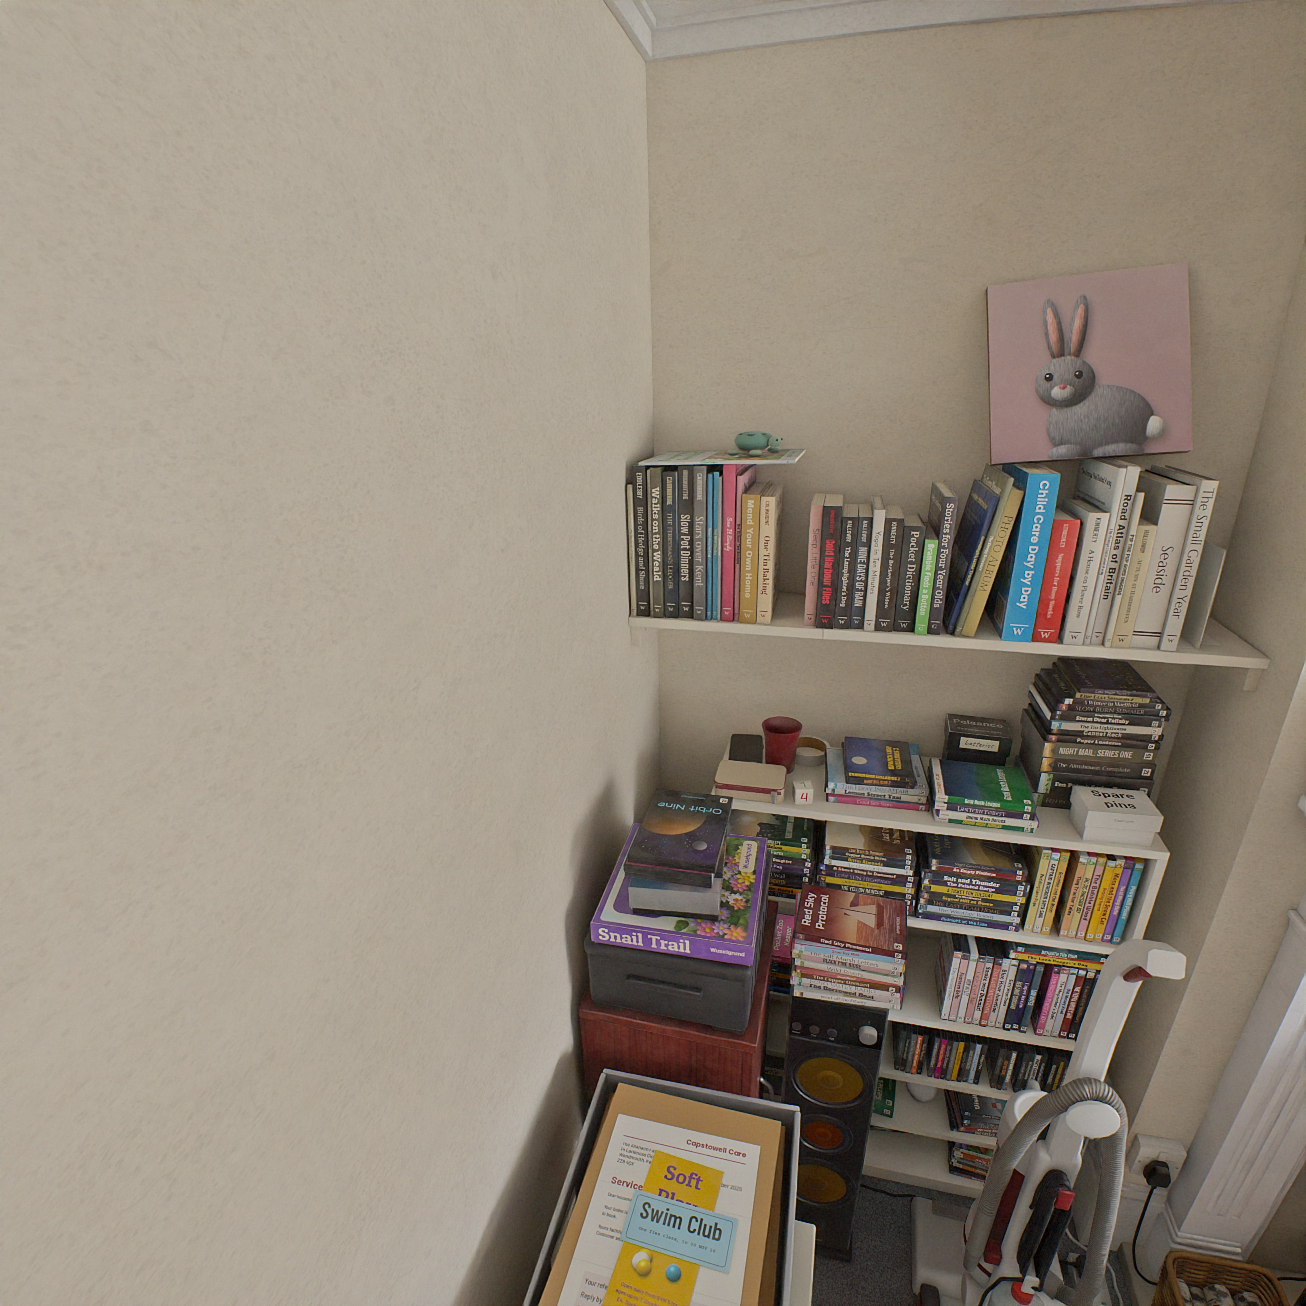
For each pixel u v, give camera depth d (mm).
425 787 691
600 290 1053
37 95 308
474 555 750
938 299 1192
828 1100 1321
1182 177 1041
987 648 1175
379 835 623
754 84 1143
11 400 314
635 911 1089
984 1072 1500
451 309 668
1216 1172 1268
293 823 517
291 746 510
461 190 665
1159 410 1089
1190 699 1307
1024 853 1346
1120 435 1106
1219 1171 1265
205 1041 449
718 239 1246
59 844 351
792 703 1543
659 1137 986
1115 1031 978
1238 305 1081
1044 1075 1439
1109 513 1054
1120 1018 966
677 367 1346
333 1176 586
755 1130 993
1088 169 1069
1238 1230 1306
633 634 1351
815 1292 1446
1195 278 1084
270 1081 509
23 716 331
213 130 401
